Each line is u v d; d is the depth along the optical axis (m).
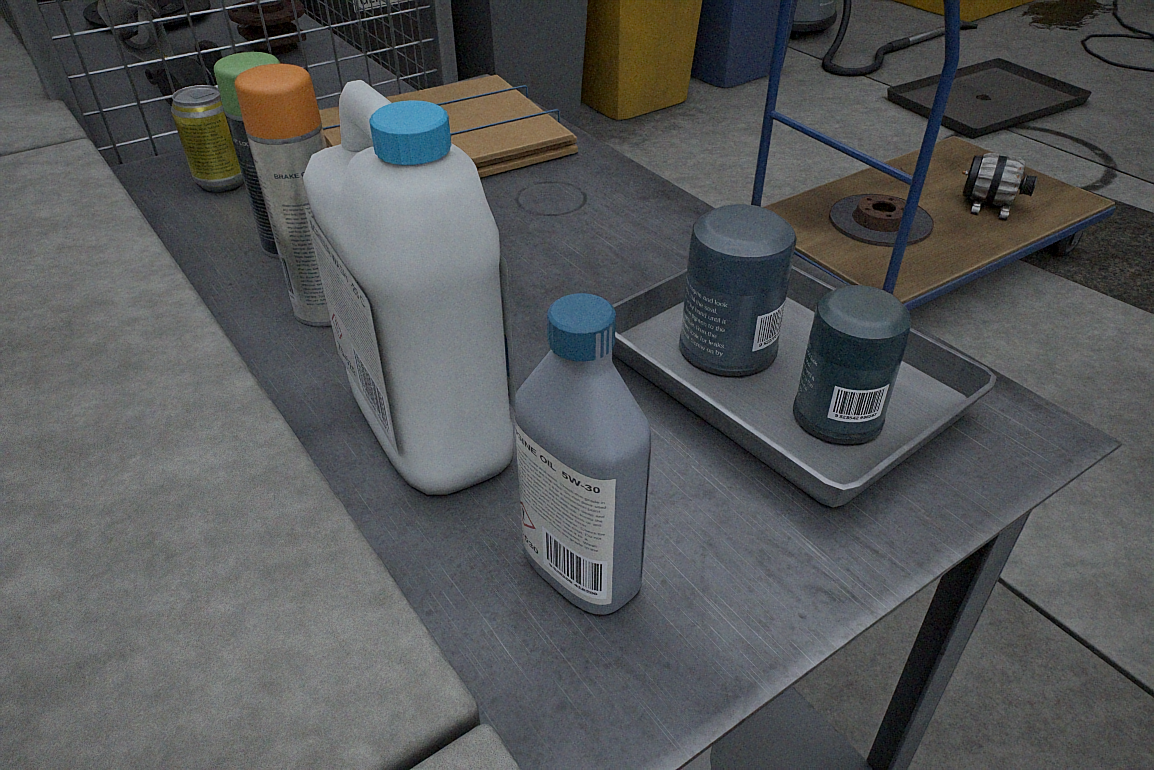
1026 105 3.409
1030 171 2.635
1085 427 0.773
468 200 0.568
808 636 0.612
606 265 0.978
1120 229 2.703
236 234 1.031
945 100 1.815
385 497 0.712
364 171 0.570
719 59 3.515
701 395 0.747
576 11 2.947
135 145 1.383
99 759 0.486
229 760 0.485
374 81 1.587
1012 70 3.641
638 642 0.608
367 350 0.657
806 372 0.740
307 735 0.495
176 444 0.675
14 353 0.761
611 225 1.045
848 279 2.205
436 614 0.626
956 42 1.731
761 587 0.643
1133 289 2.457
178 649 0.538
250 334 0.882
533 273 0.966
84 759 0.487
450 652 0.603
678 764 0.543
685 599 0.635
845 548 0.671
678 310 0.902
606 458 0.523
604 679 0.586
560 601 0.634
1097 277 2.504
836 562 0.660
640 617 0.623
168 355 0.759
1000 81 3.594
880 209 2.470
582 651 0.603
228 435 0.682
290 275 0.858
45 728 0.501
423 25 1.479
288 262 0.848
